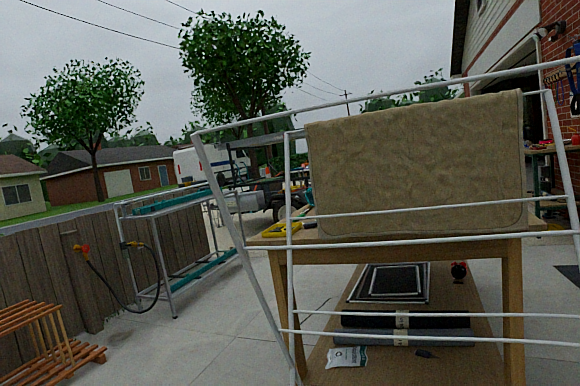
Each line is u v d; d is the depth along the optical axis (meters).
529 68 0.316
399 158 0.727
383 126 0.728
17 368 1.807
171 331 2.216
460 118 0.660
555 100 3.125
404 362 1.208
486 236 0.424
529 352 1.410
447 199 0.697
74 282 2.256
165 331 2.224
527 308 1.756
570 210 0.550
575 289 1.856
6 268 1.880
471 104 0.646
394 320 1.440
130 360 1.883
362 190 0.773
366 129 0.745
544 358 1.360
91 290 2.303
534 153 2.672
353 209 0.793
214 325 2.238
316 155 0.804
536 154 2.677
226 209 0.548
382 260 0.984
